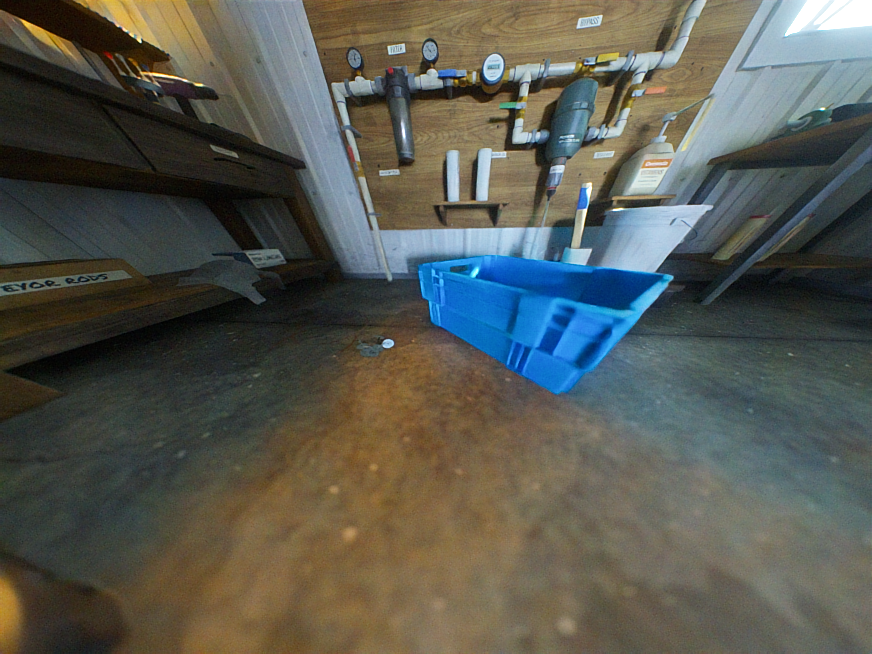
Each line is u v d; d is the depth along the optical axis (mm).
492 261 815
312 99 876
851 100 751
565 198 1018
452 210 1104
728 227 1068
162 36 794
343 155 992
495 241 1234
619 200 891
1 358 387
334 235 1301
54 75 406
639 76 685
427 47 686
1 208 630
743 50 698
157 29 783
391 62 765
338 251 1378
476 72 708
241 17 746
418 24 702
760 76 722
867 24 627
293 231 1307
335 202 1159
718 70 711
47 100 418
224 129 708
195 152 642
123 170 536
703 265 1220
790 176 904
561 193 1005
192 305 651
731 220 1048
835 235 972
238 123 956
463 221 1138
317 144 985
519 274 740
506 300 407
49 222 703
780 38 665
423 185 1035
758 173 912
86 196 768
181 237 1025
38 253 686
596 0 641
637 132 835
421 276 650
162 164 575
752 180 930
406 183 1035
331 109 885
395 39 728
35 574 148
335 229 1257
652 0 632
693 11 593
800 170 882
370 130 906
